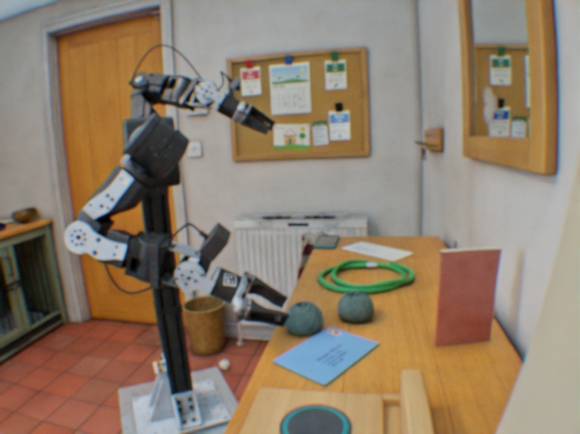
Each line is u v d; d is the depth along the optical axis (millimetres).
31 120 2410
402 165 2005
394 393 554
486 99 815
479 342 671
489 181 864
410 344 690
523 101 608
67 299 2644
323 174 2098
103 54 2281
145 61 2236
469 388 544
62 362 2105
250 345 2294
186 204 2295
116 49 2258
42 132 2409
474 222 1002
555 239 531
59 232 2510
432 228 1694
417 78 1899
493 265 638
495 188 821
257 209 2213
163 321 935
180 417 964
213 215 2274
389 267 1096
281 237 2076
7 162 2523
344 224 1994
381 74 1931
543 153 519
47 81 2306
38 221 2440
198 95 996
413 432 389
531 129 554
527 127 600
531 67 531
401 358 647
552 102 500
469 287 649
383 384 579
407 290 941
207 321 2139
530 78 540
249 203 2215
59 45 2330
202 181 2245
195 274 704
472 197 1019
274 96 2046
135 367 2073
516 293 690
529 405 104
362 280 1028
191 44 2093
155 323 2600
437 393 542
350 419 478
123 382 1930
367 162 2038
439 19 1315
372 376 602
